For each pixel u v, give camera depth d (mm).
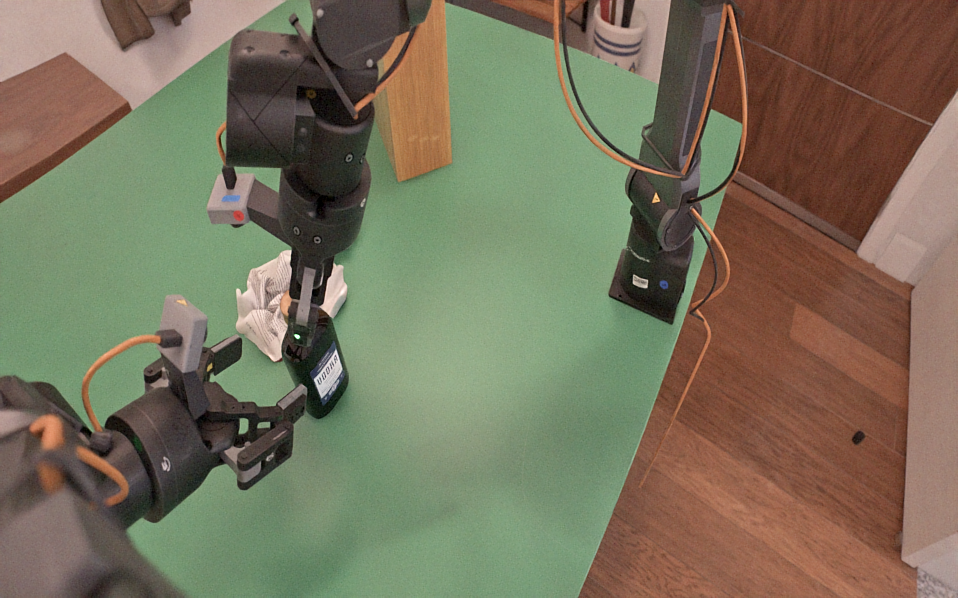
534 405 584
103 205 779
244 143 307
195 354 338
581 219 749
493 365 613
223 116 912
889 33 1437
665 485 1380
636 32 1835
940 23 1348
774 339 1650
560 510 516
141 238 733
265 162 326
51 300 663
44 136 904
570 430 566
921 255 1703
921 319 1597
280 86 305
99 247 723
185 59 1418
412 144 760
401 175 786
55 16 1084
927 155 1530
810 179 1867
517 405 584
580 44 2222
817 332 1665
